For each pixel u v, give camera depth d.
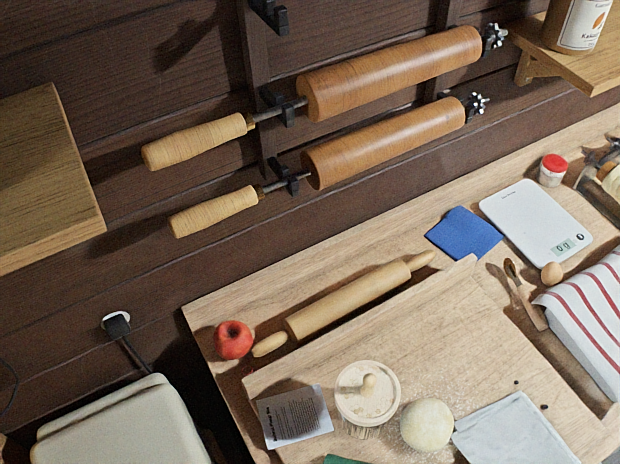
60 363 0.856
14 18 0.452
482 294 0.986
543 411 0.838
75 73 0.523
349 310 0.945
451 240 1.084
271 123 0.686
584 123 1.205
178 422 0.843
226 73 0.622
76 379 0.908
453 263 0.958
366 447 0.812
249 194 0.664
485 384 0.872
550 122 1.140
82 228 0.394
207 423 1.347
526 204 1.127
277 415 0.847
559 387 0.863
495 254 1.066
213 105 0.646
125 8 0.503
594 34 0.725
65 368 0.868
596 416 0.845
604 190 1.175
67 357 0.850
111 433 0.828
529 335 0.948
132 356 0.947
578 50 0.744
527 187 1.159
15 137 0.458
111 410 0.856
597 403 0.859
